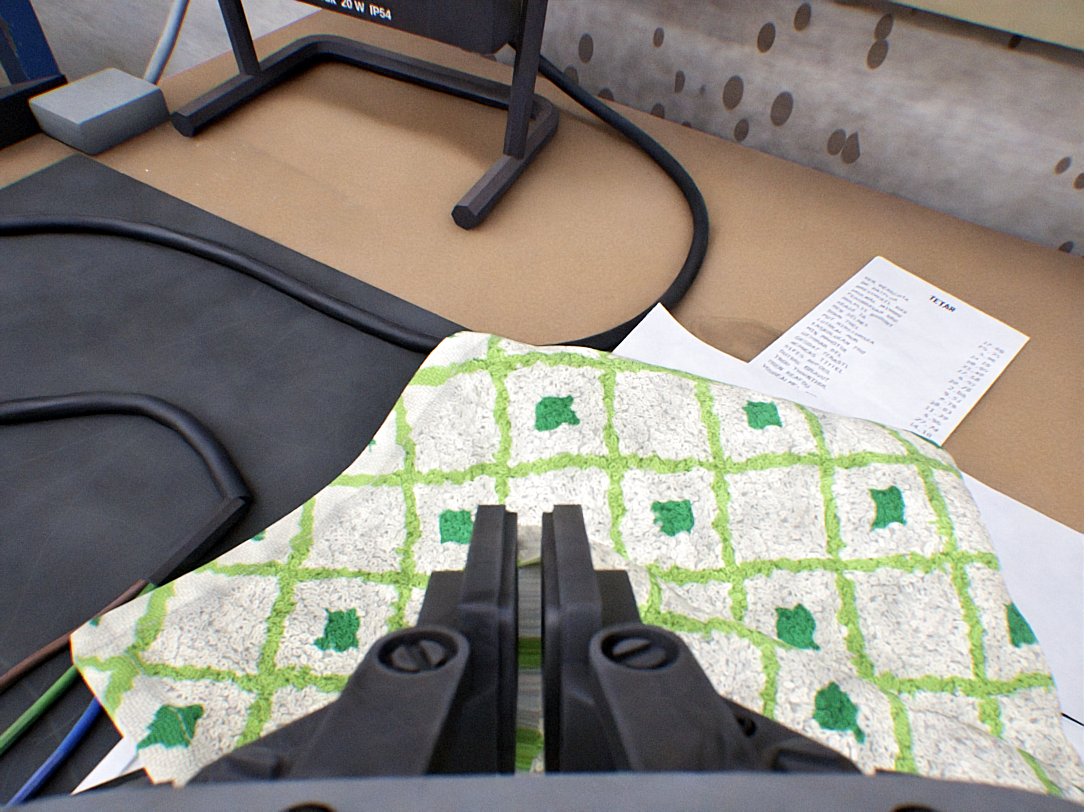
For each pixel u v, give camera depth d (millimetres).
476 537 113
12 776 160
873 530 192
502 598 96
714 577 188
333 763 68
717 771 67
